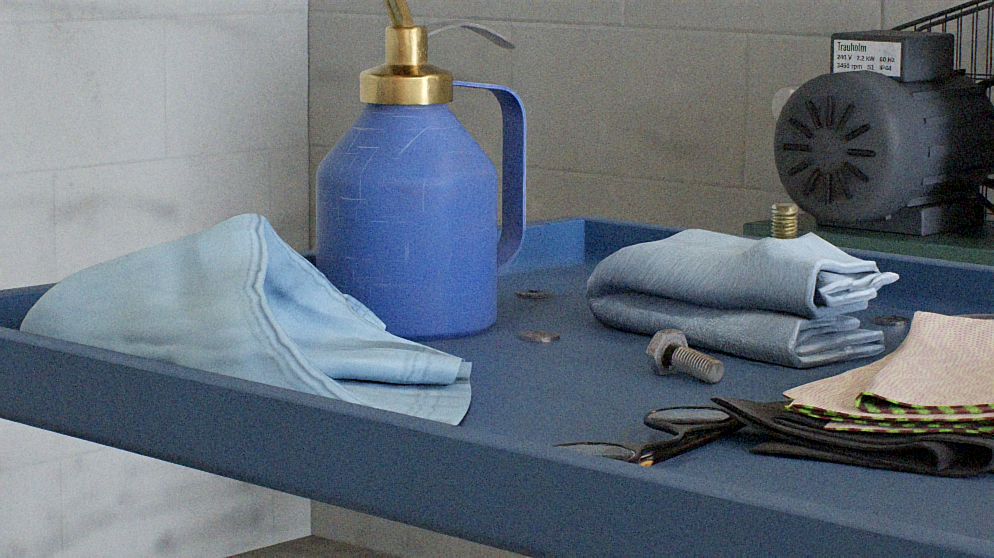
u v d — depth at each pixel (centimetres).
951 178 267.3
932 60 266.5
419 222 102.1
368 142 103.0
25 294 101.8
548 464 72.2
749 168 319.9
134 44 346.5
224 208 362.6
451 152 103.0
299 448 80.1
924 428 80.6
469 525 74.8
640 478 69.7
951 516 74.2
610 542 70.7
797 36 312.8
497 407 89.8
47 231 338.5
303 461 80.0
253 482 82.2
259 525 374.8
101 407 87.6
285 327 94.5
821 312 97.6
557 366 97.7
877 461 80.4
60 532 345.8
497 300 113.7
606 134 335.3
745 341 98.9
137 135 348.7
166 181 353.7
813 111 262.8
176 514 361.8
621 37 331.7
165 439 85.1
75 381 88.6
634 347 101.9
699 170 325.4
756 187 319.6
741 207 321.5
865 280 99.2
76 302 90.7
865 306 99.1
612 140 334.7
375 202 102.0
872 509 75.0
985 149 270.7
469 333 104.1
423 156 102.4
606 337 104.2
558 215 342.6
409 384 92.8
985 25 294.6
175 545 362.3
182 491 362.2
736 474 79.5
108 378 87.1
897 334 105.3
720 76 321.5
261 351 83.8
